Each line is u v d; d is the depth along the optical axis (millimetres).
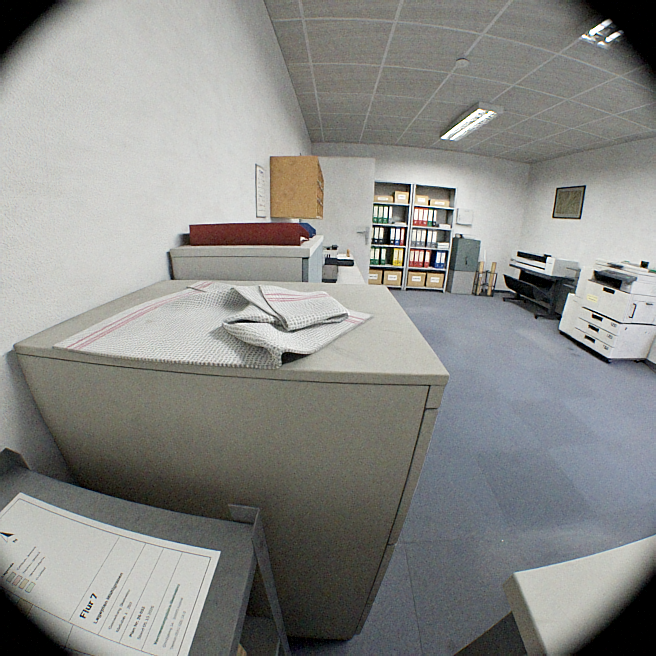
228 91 1016
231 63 993
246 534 261
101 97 421
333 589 486
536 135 2979
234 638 169
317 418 314
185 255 745
